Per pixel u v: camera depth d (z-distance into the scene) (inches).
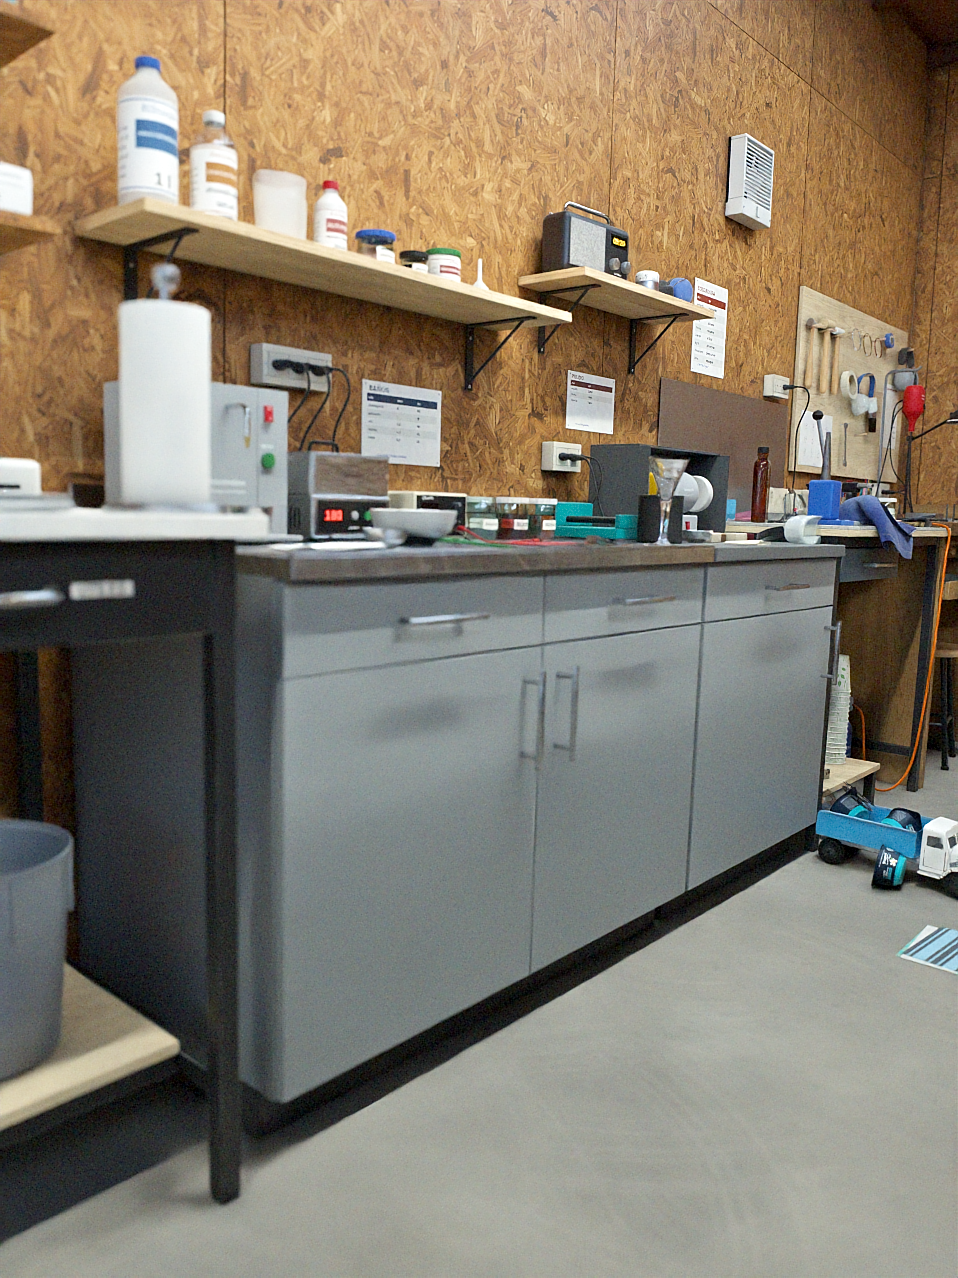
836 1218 50.95
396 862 58.18
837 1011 72.80
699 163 117.06
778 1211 51.41
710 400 124.40
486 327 91.51
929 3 153.09
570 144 98.72
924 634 130.05
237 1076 50.41
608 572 71.38
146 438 44.25
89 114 62.50
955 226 169.35
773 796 97.17
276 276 73.07
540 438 100.22
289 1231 49.08
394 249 82.94
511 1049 66.60
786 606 94.61
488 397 93.71
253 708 52.24
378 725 55.87
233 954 49.40
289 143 74.00
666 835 81.98
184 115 67.39
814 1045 67.99
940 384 173.20
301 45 73.79
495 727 63.68
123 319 44.18
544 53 94.32
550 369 100.22
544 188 96.48
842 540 104.33
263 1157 54.69
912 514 133.93
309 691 51.86
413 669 57.49
